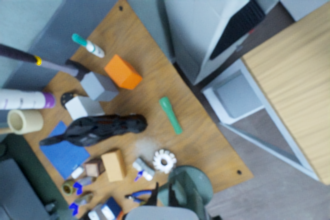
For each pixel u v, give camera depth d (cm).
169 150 34.9
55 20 28.5
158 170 36.6
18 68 32.6
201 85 105.2
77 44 36.4
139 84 34.6
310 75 25.1
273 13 88.4
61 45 34.0
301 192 97.7
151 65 33.1
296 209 100.0
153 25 54.7
